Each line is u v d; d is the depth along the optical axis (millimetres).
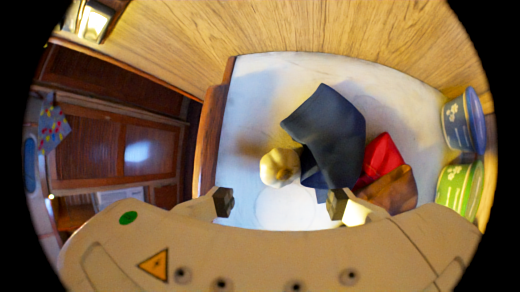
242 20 122
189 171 1308
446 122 69
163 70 243
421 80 99
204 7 94
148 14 77
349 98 148
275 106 178
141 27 95
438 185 80
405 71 110
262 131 183
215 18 116
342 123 125
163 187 1054
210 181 192
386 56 108
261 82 186
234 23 127
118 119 587
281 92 176
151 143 913
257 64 189
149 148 894
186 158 1326
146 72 237
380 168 113
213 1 87
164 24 107
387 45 89
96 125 427
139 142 796
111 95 523
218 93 180
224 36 154
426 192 96
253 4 95
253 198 183
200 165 171
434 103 89
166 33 127
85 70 246
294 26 123
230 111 199
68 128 212
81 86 261
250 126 188
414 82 106
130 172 728
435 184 88
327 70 157
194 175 173
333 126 129
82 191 321
